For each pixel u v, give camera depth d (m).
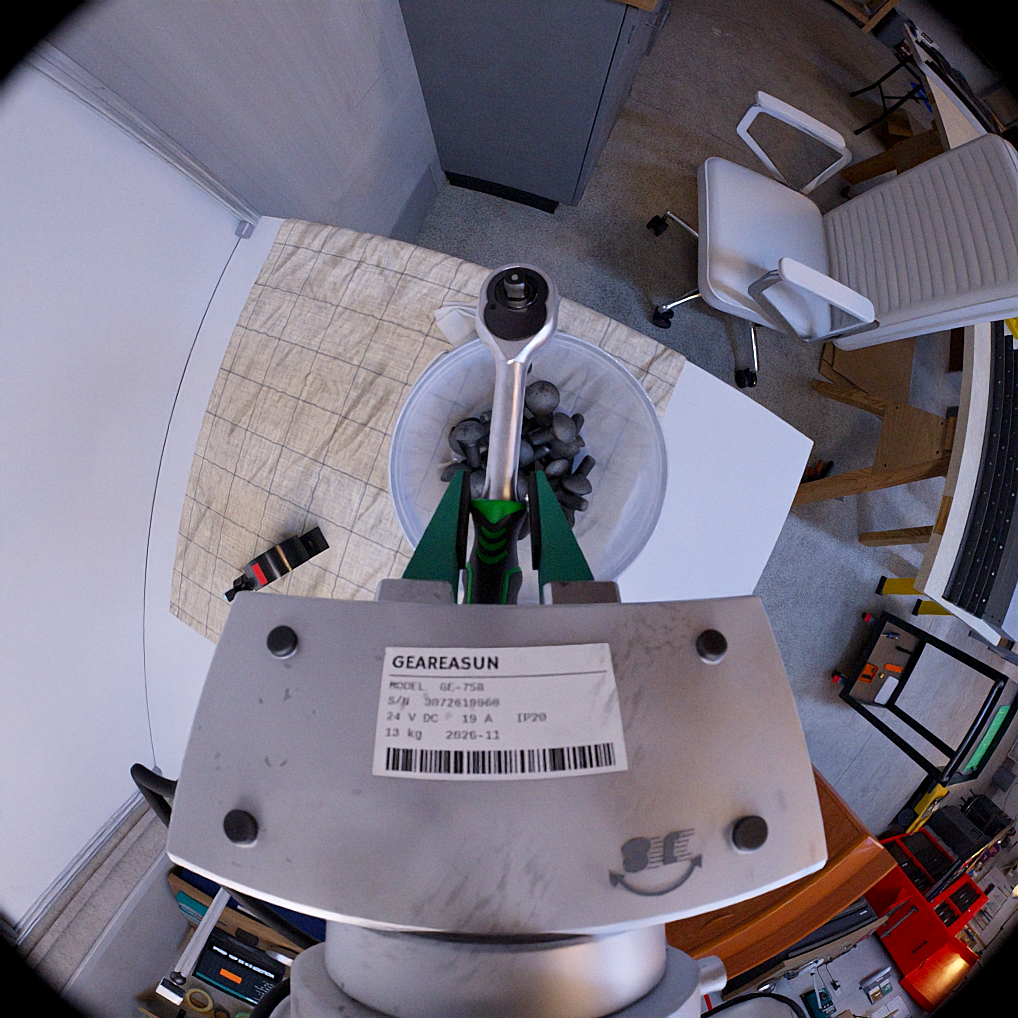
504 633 0.068
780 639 1.384
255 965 0.614
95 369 0.271
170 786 0.062
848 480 0.955
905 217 0.475
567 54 0.456
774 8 0.781
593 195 1.137
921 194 0.397
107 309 0.252
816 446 1.266
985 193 0.221
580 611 0.071
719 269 0.796
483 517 0.130
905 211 0.469
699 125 1.059
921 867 1.102
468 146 0.881
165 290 0.323
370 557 0.459
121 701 0.431
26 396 0.188
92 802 0.320
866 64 0.803
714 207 0.771
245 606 0.069
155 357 0.359
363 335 0.421
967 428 0.492
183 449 0.440
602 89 0.534
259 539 0.457
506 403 0.135
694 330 1.211
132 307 0.286
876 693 1.306
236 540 0.457
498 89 0.613
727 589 0.467
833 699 1.446
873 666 1.271
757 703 0.057
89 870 0.356
